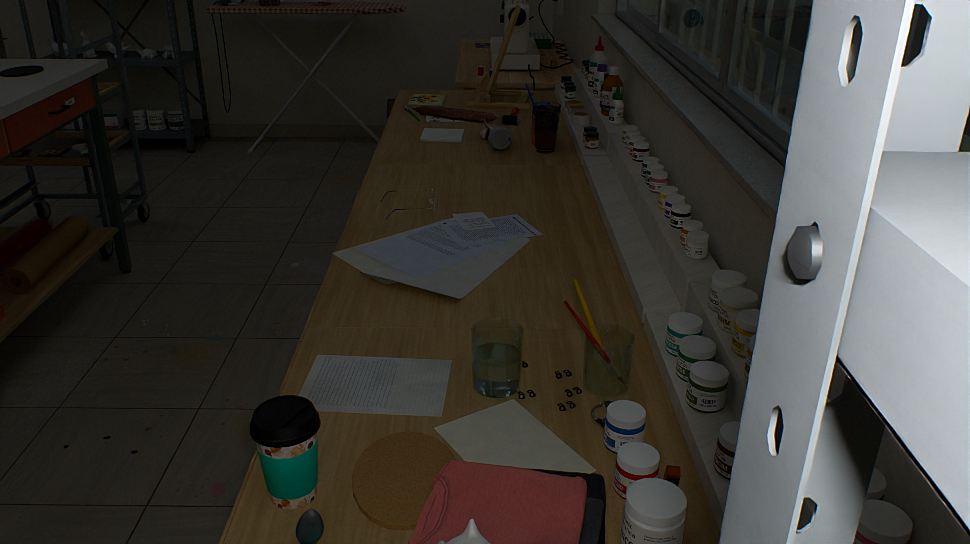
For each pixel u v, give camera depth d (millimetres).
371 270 1733
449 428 1226
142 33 5102
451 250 1831
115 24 3592
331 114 5335
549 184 2257
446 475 1092
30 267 2799
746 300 1274
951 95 160
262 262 3575
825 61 148
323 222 4012
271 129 5364
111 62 4814
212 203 4240
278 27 5095
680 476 1027
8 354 2847
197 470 2291
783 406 168
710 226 1639
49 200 4260
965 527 108
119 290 3312
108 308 3169
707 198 1661
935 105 161
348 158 4974
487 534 989
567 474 1102
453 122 2851
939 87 159
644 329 1502
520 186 2239
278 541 1010
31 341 2931
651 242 1787
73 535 2052
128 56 4962
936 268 115
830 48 146
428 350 1435
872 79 131
